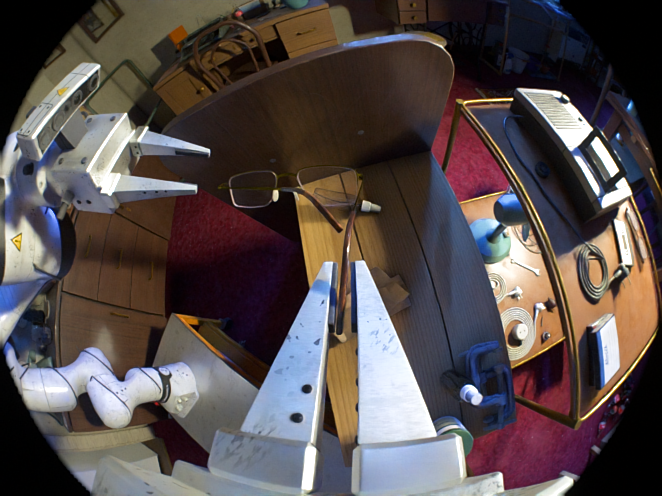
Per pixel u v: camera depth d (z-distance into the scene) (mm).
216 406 590
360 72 276
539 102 266
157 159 1185
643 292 137
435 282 432
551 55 1038
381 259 475
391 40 223
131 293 853
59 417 282
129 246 901
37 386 133
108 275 739
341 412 390
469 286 411
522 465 486
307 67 253
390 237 486
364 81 296
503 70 1246
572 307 216
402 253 468
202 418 583
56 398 171
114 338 678
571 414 155
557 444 447
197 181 443
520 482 435
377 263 475
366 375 50
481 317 384
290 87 283
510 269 685
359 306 72
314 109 340
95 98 888
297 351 58
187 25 943
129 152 145
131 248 912
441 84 308
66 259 167
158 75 1235
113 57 836
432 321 409
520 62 1101
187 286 1257
